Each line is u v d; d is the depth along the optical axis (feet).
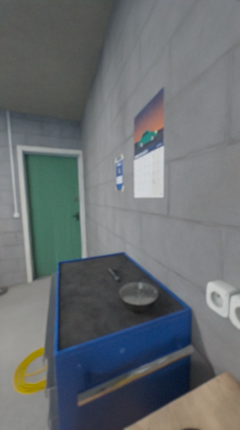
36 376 4.469
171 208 2.235
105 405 1.643
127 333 1.659
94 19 4.180
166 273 2.427
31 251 9.776
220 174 1.532
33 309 7.170
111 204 4.825
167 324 1.840
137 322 1.805
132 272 2.996
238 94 1.345
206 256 1.733
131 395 1.749
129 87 3.256
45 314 6.847
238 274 1.426
